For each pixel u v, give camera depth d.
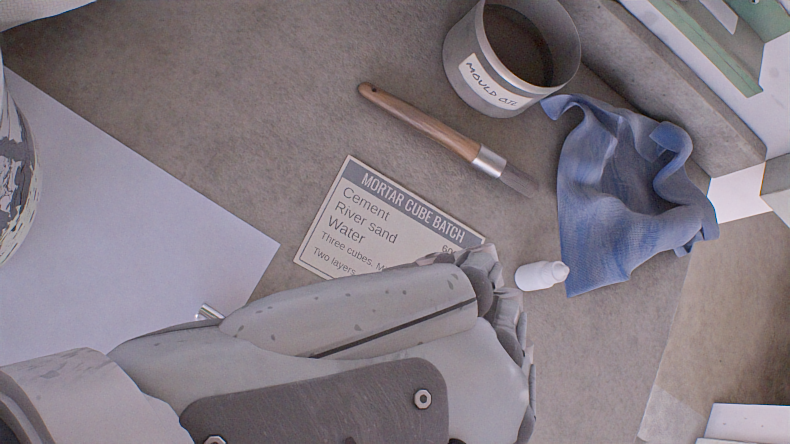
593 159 0.586
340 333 0.085
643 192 0.635
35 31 0.417
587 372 0.566
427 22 0.566
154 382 0.072
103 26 0.440
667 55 0.586
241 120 0.474
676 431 1.707
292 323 0.083
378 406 0.082
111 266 0.413
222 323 0.085
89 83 0.429
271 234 0.467
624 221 0.588
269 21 0.500
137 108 0.441
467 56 0.526
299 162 0.487
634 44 0.580
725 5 0.498
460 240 0.533
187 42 0.467
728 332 1.881
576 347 0.566
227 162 0.463
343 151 0.505
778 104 0.581
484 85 0.531
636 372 0.591
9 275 0.382
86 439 0.056
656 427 1.676
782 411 1.548
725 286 1.913
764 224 2.075
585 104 0.616
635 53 0.590
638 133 0.636
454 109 0.559
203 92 0.465
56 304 0.392
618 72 0.625
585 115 0.588
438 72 0.560
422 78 0.551
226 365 0.076
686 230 0.586
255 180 0.470
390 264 0.501
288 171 0.482
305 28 0.512
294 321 0.084
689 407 1.746
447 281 0.096
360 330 0.086
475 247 0.125
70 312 0.395
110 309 0.407
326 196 0.490
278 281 0.462
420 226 0.520
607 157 0.619
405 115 0.519
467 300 0.096
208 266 0.442
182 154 0.449
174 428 0.068
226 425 0.071
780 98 0.573
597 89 0.643
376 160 0.516
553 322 0.560
